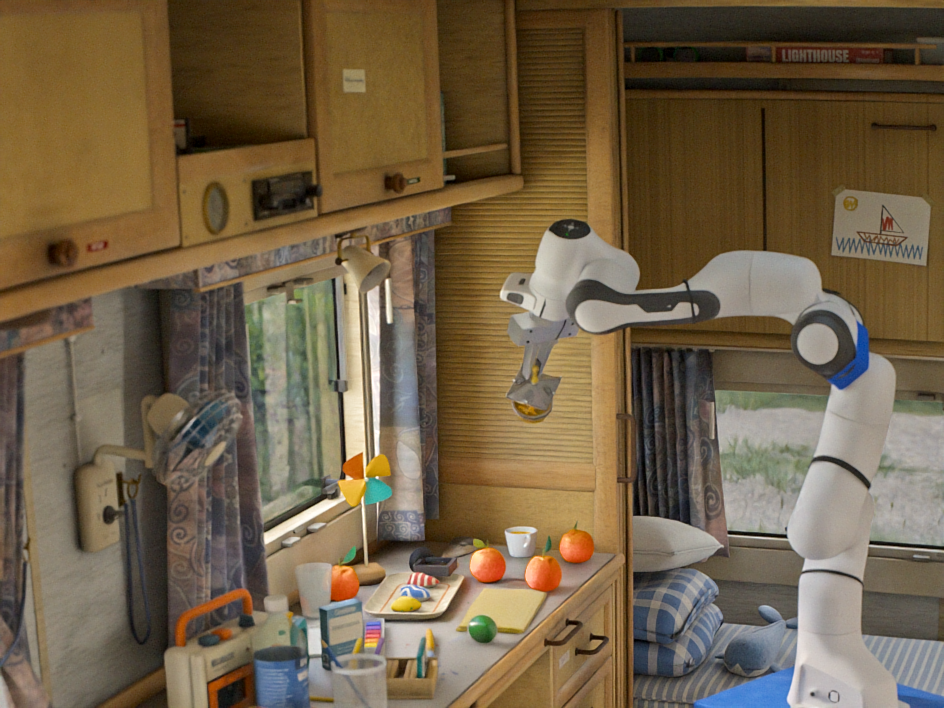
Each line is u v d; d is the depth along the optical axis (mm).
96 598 2915
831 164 3965
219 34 2781
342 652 3164
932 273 3958
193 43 2802
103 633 2944
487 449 3876
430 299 3774
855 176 3954
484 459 3880
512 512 3898
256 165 2615
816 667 3278
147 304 2966
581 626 3463
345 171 2905
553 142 3609
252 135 2816
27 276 2119
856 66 3810
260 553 3152
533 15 3528
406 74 3089
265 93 2785
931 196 3903
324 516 3618
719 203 4091
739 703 3367
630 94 4084
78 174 2207
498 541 3931
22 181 2100
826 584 3246
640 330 4299
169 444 2934
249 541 3157
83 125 2203
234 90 2802
